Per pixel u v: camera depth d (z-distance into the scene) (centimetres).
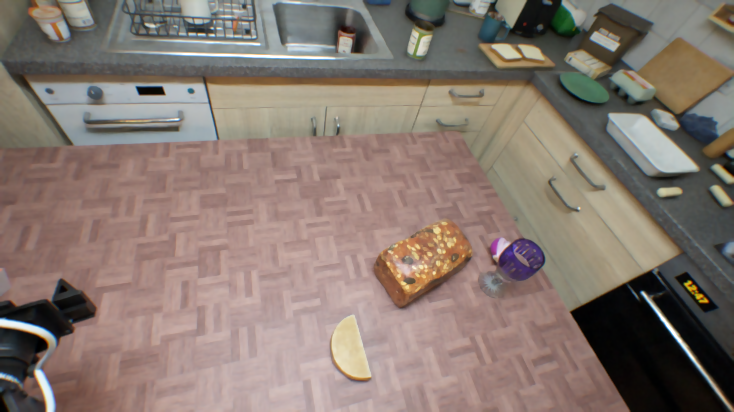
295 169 103.3
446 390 73.0
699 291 91.6
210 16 107.5
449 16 151.9
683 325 96.2
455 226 85.5
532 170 145.7
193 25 108.6
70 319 45.5
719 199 102.5
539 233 145.9
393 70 115.3
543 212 142.5
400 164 113.5
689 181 107.4
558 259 137.8
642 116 117.9
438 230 83.8
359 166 109.3
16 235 75.6
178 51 97.4
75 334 66.3
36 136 104.0
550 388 77.5
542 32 153.5
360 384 70.5
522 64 132.5
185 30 106.0
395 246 80.0
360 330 77.3
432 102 137.4
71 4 89.9
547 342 84.3
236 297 76.5
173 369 65.8
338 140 114.9
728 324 86.5
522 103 146.9
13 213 78.5
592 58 144.8
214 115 114.9
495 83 138.3
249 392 65.9
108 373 63.5
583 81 135.0
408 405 69.8
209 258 80.9
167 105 107.3
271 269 82.2
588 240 124.0
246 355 69.7
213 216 88.0
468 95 139.7
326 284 82.5
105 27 98.4
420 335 79.2
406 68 116.8
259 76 103.8
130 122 103.6
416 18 139.4
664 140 112.1
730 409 83.4
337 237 91.3
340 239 91.1
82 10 92.3
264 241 86.4
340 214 96.2
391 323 79.7
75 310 45.1
